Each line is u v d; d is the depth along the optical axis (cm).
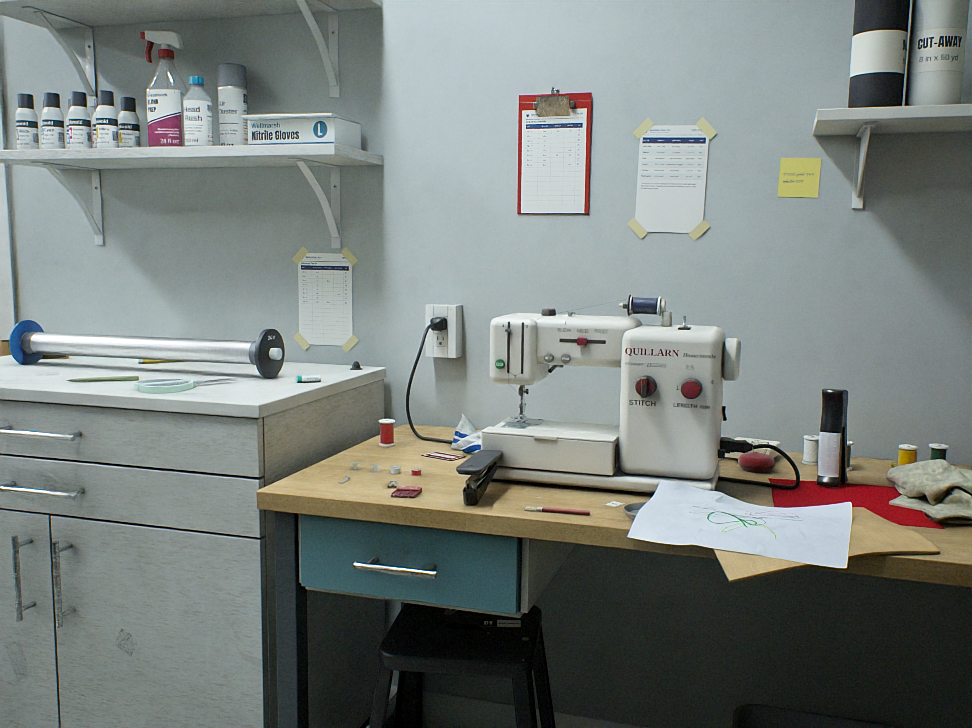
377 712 159.2
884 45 160.4
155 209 227.5
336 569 152.2
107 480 172.5
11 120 236.9
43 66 232.0
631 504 143.4
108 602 175.9
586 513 140.9
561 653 210.1
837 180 180.5
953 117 154.7
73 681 180.9
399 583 149.0
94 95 228.2
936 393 179.9
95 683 179.3
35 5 206.9
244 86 209.9
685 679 202.2
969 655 184.2
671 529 133.7
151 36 207.6
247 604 166.6
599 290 197.1
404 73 204.1
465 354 208.0
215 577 168.0
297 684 158.9
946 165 174.5
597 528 136.1
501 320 159.4
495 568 143.6
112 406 169.2
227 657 169.3
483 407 208.3
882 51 160.5
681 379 148.7
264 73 214.2
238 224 221.2
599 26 190.3
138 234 229.9
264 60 213.8
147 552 171.8
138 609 174.0
